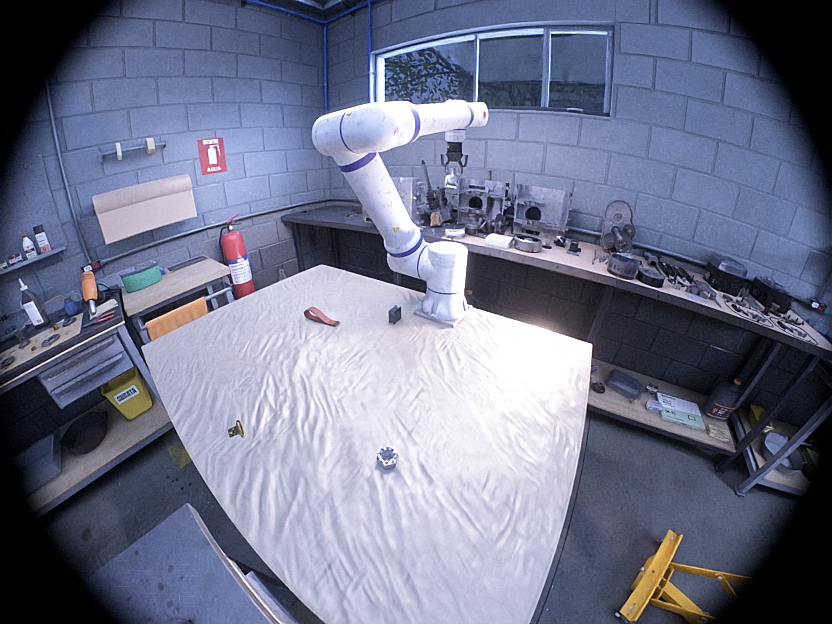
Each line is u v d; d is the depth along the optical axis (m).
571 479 0.523
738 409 1.149
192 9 0.929
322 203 2.546
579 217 1.496
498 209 1.659
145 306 1.054
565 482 0.518
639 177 1.192
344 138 0.641
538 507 0.475
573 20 0.968
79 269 0.992
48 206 0.742
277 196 2.116
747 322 0.699
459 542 0.425
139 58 0.854
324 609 0.304
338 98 2.055
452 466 0.581
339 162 0.746
